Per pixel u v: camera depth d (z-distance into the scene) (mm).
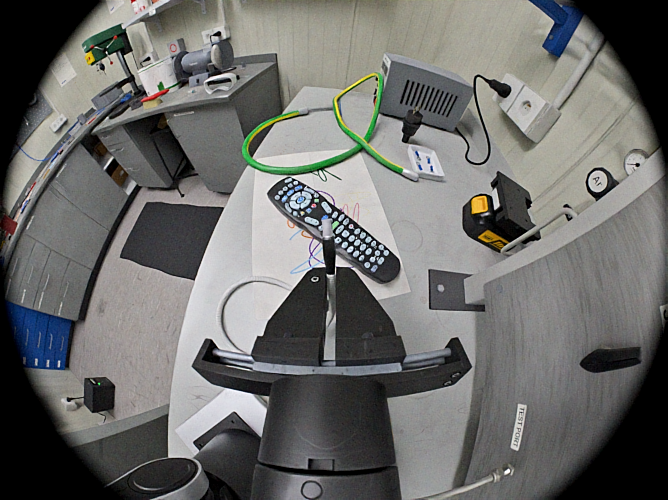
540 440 52
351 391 59
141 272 1023
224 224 271
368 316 109
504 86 248
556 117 175
